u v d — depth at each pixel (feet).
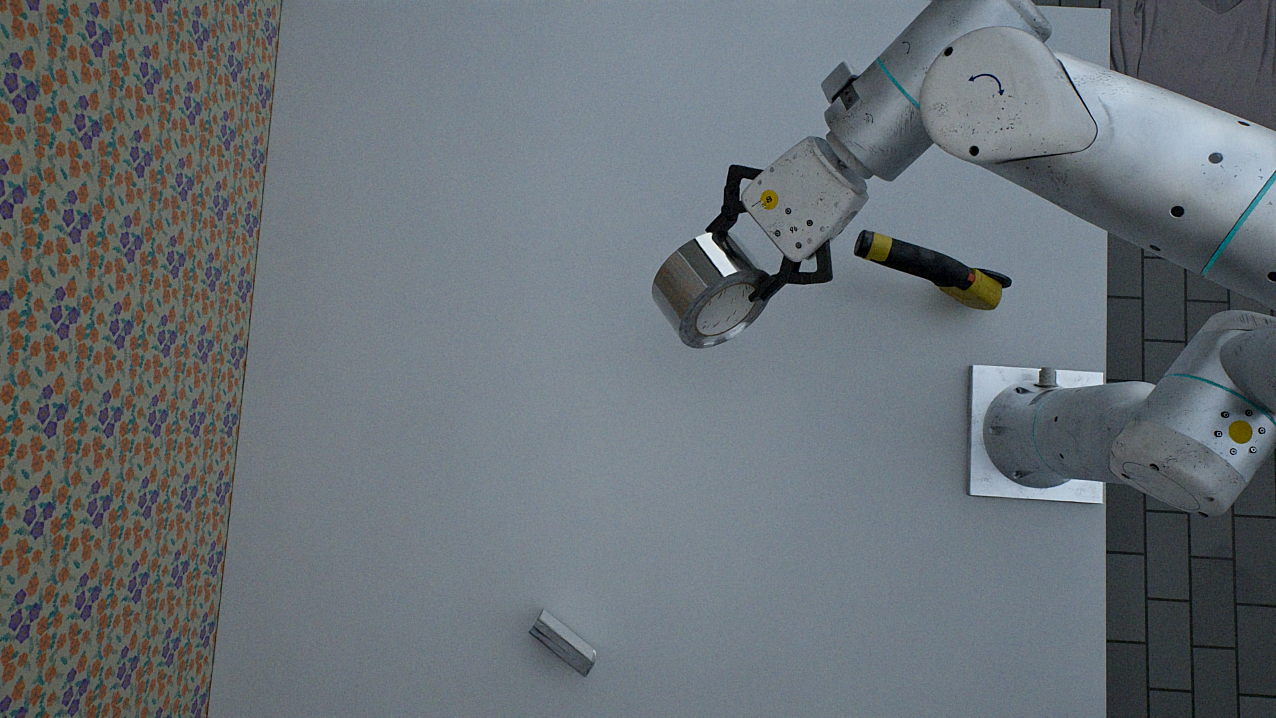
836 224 2.913
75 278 2.997
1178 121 1.990
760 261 4.404
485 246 4.410
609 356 4.356
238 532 4.269
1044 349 4.362
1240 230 1.919
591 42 4.516
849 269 4.400
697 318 3.128
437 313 4.376
